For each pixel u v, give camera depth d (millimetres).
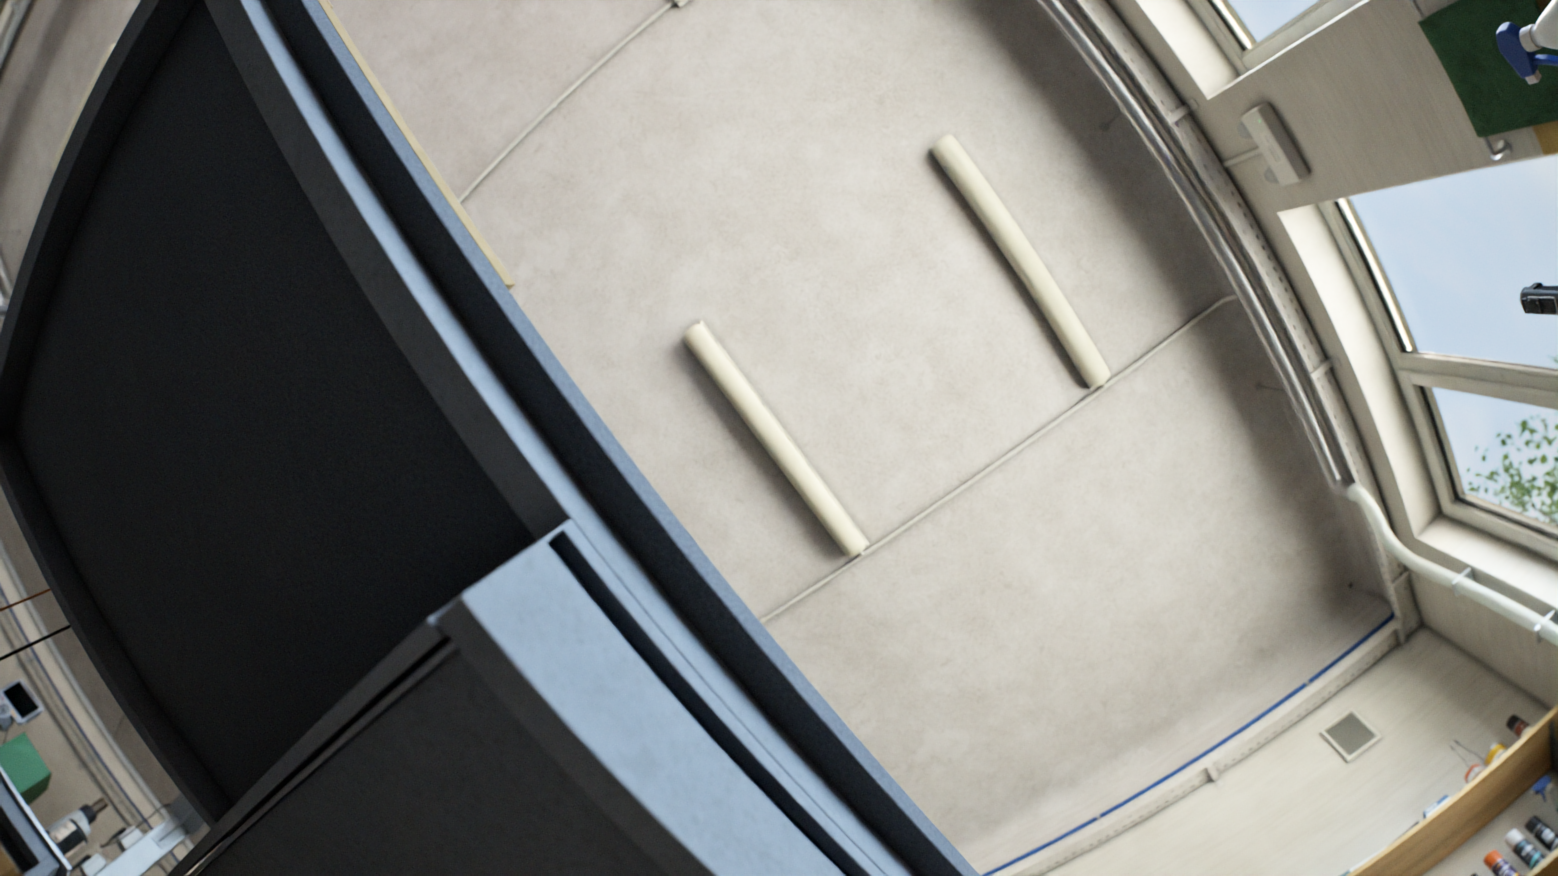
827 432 2872
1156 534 2821
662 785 328
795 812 450
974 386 2757
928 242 2633
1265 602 2837
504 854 347
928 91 2475
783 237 2690
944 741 3189
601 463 450
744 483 2967
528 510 421
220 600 538
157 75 407
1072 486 2813
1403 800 1831
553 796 328
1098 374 2599
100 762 4190
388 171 414
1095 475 2789
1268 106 1607
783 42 2479
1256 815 2330
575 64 2576
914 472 2874
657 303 2811
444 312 417
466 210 2788
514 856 346
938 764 3227
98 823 3840
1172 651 2949
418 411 457
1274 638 2876
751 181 2644
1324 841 1975
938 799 3284
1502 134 885
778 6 2439
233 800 628
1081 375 2683
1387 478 2174
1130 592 2900
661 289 2795
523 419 435
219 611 542
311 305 446
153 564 545
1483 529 1860
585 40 2544
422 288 407
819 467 2913
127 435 508
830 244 2678
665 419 2934
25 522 527
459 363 402
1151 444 2727
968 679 3089
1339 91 1298
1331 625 2791
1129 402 2696
